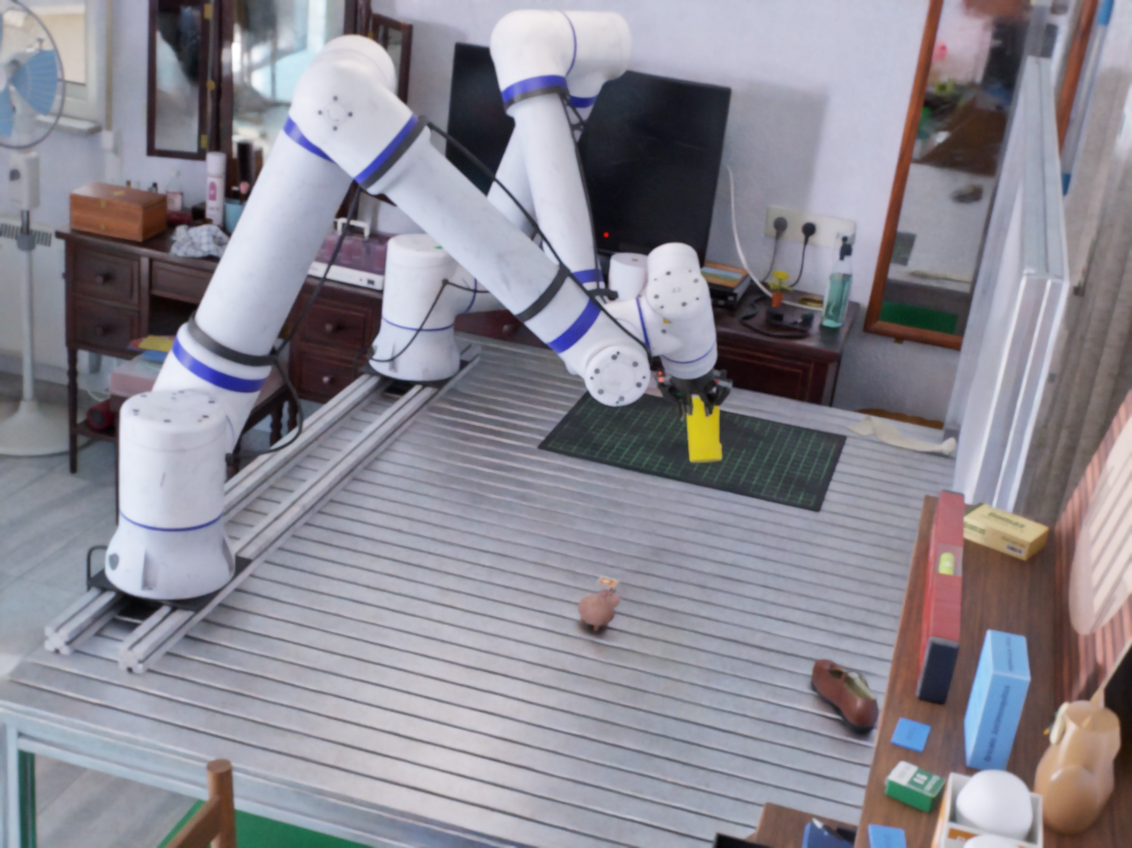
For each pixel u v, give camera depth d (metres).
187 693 2.283
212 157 4.463
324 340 4.267
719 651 2.584
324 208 2.424
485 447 3.255
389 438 3.196
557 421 3.438
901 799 1.047
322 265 4.222
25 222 4.630
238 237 2.450
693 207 4.057
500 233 2.315
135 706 2.237
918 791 1.038
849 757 2.337
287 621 2.513
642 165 4.055
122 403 4.231
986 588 1.364
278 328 2.524
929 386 4.306
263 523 2.723
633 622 2.639
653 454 3.318
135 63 4.623
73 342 4.496
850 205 4.193
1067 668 1.201
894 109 4.075
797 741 2.361
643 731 2.344
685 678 2.491
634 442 3.367
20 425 4.828
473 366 3.692
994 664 1.076
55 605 3.961
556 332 2.369
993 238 3.450
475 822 2.084
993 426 1.693
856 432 3.579
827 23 4.046
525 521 2.949
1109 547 1.241
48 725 2.198
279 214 2.409
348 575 2.671
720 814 2.166
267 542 2.677
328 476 2.932
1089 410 2.502
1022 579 1.389
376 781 2.141
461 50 4.082
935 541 1.340
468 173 4.194
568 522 2.968
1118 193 2.391
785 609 2.748
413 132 2.249
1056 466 2.560
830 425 3.611
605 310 2.383
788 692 2.489
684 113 3.978
